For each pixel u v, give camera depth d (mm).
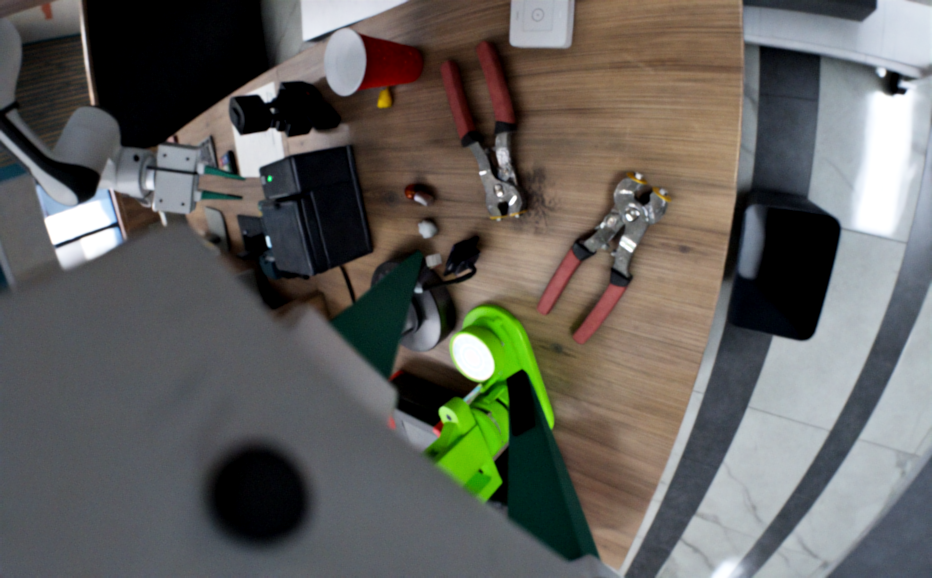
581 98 338
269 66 1965
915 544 587
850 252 649
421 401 643
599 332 428
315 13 677
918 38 291
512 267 477
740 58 230
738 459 1029
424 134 486
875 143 528
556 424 527
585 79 327
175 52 1553
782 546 971
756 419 953
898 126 474
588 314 429
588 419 485
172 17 1468
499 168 416
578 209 389
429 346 599
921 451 578
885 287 602
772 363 876
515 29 334
